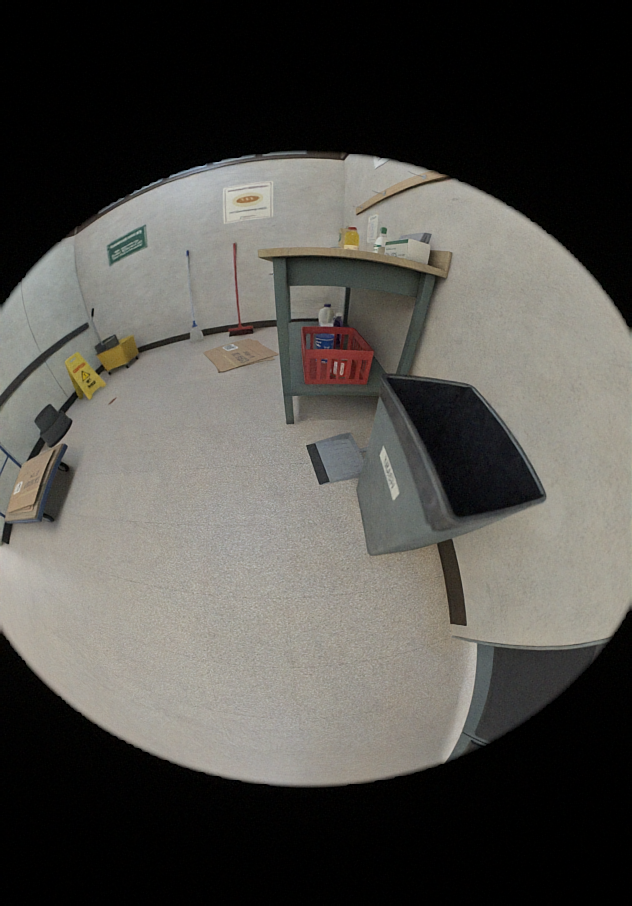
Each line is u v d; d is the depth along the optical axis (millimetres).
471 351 465
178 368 1601
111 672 282
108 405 1353
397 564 709
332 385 969
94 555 650
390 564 711
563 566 194
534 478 289
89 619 440
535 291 137
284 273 454
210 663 461
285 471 950
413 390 482
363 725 272
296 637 556
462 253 254
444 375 636
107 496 846
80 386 1314
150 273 1124
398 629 558
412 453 353
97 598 526
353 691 405
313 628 577
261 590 658
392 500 476
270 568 707
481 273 254
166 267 1134
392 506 478
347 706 357
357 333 978
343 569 707
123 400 1368
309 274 486
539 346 224
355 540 771
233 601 627
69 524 718
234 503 856
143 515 802
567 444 222
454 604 560
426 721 221
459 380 563
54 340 850
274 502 862
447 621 549
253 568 705
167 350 1960
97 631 415
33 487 571
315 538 777
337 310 2009
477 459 470
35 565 484
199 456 998
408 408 535
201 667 443
